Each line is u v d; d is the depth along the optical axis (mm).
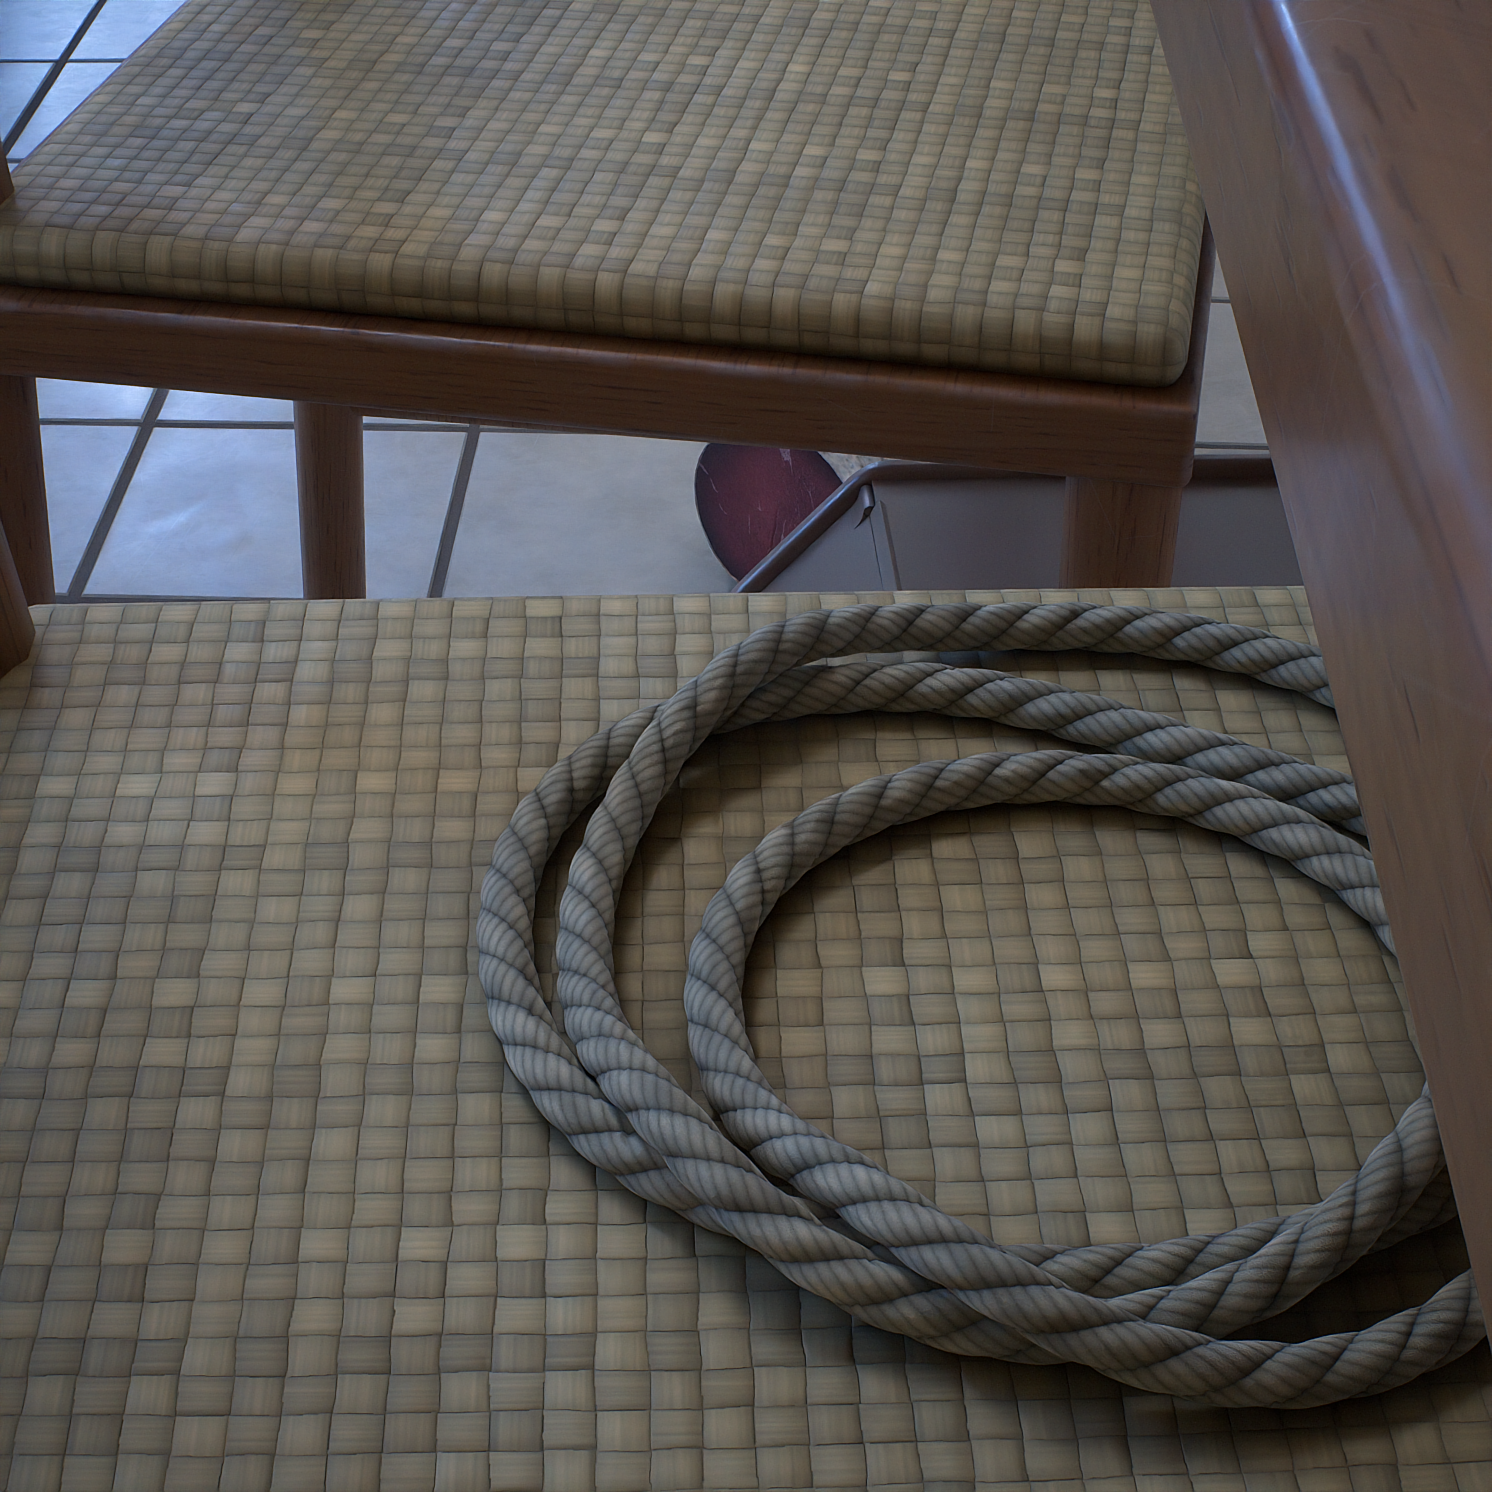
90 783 615
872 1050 544
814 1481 455
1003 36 997
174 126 924
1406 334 143
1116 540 834
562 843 599
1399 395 140
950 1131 525
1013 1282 463
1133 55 983
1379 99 168
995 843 600
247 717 637
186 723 635
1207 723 638
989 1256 465
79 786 614
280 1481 454
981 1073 539
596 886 568
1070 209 872
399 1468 457
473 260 839
